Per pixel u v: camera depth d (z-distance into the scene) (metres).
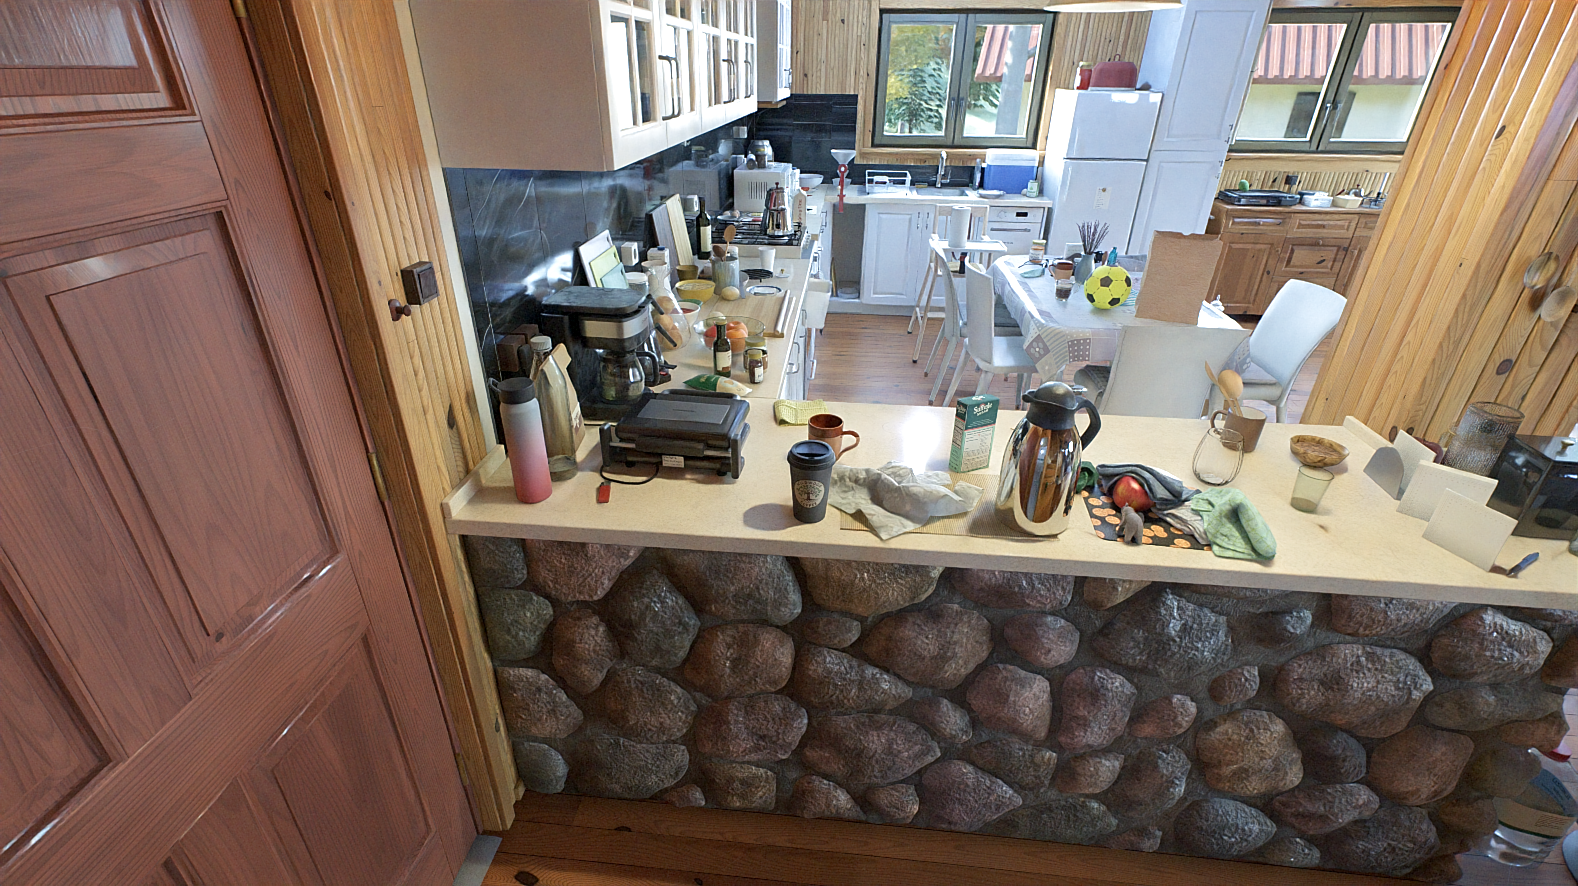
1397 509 1.535
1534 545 1.435
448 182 1.424
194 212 0.949
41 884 0.809
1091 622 1.499
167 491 0.932
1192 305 3.106
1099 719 1.591
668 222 3.031
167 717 0.947
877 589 1.487
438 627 1.524
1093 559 1.378
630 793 1.872
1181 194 5.021
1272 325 3.425
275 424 1.111
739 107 2.788
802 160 5.698
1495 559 1.343
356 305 1.199
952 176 5.644
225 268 1.015
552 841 1.810
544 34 1.285
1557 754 1.680
